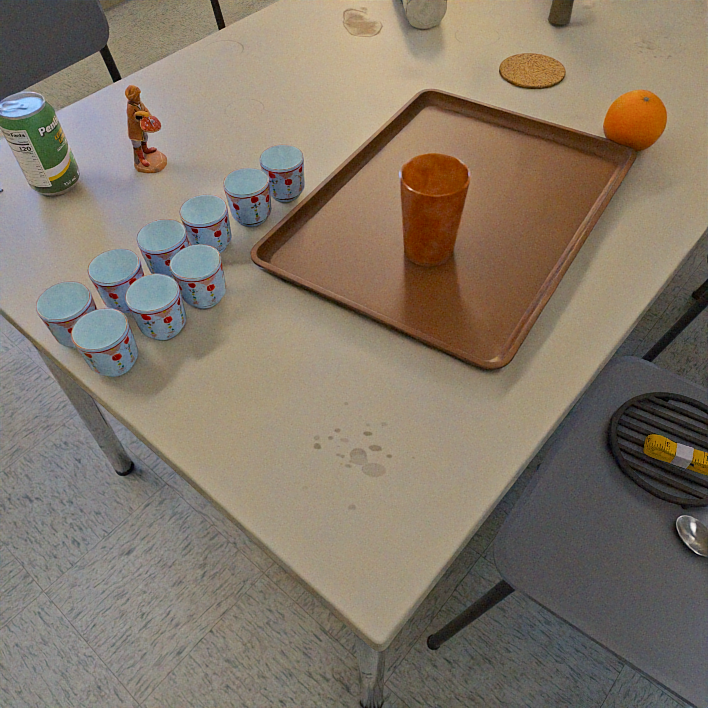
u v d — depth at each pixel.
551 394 0.617
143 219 0.800
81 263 0.754
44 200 0.831
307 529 0.540
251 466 0.579
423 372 0.639
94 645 1.191
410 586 0.507
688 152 0.852
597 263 0.727
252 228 0.783
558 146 0.863
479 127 0.897
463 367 0.641
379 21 1.117
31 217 0.810
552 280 0.699
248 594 1.240
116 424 1.495
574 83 0.970
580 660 1.149
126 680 1.152
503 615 1.202
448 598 1.224
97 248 0.769
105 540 1.318
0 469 1.429
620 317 0.676
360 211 0.791
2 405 1.538
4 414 1.522
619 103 0.821
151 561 1.287
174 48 2.636
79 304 0.679
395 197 0.806
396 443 0.589
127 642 1.192
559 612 0.772
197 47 1.078
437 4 1.060
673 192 0.802
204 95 0.981
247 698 1.128
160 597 1.242
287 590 1.243
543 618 1.196
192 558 1.289
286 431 0.601
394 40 1.072
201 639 1.191
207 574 1.267
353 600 0.502
